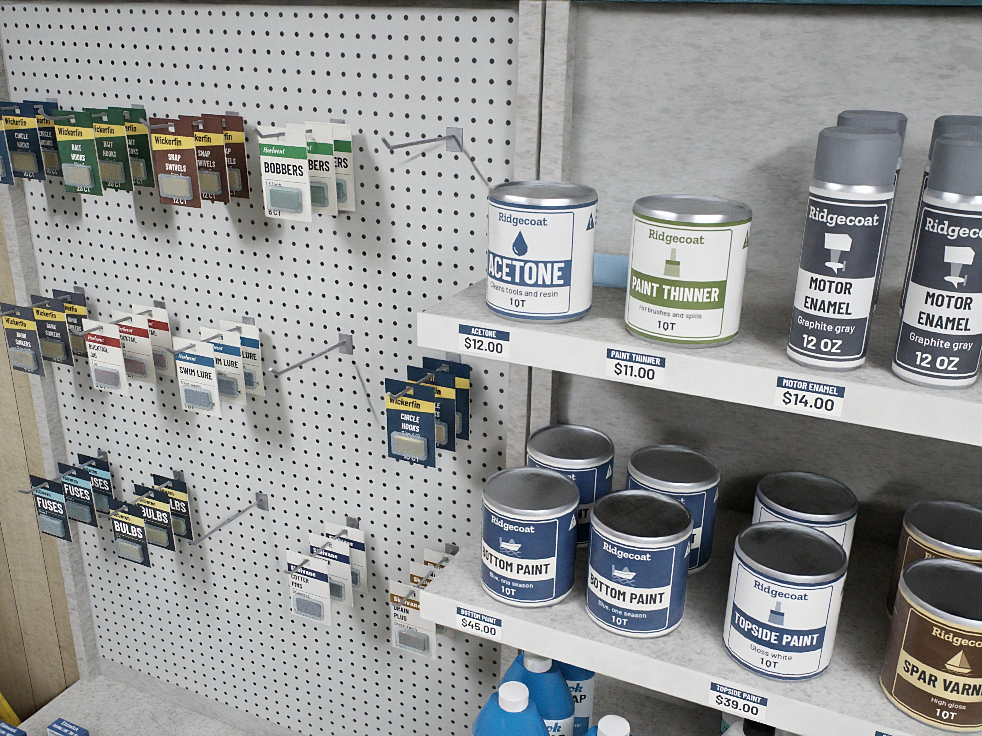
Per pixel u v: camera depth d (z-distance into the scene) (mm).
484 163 1234
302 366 1477
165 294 1554
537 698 1165
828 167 754
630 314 878
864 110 931
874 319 945
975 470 1094
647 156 1140
